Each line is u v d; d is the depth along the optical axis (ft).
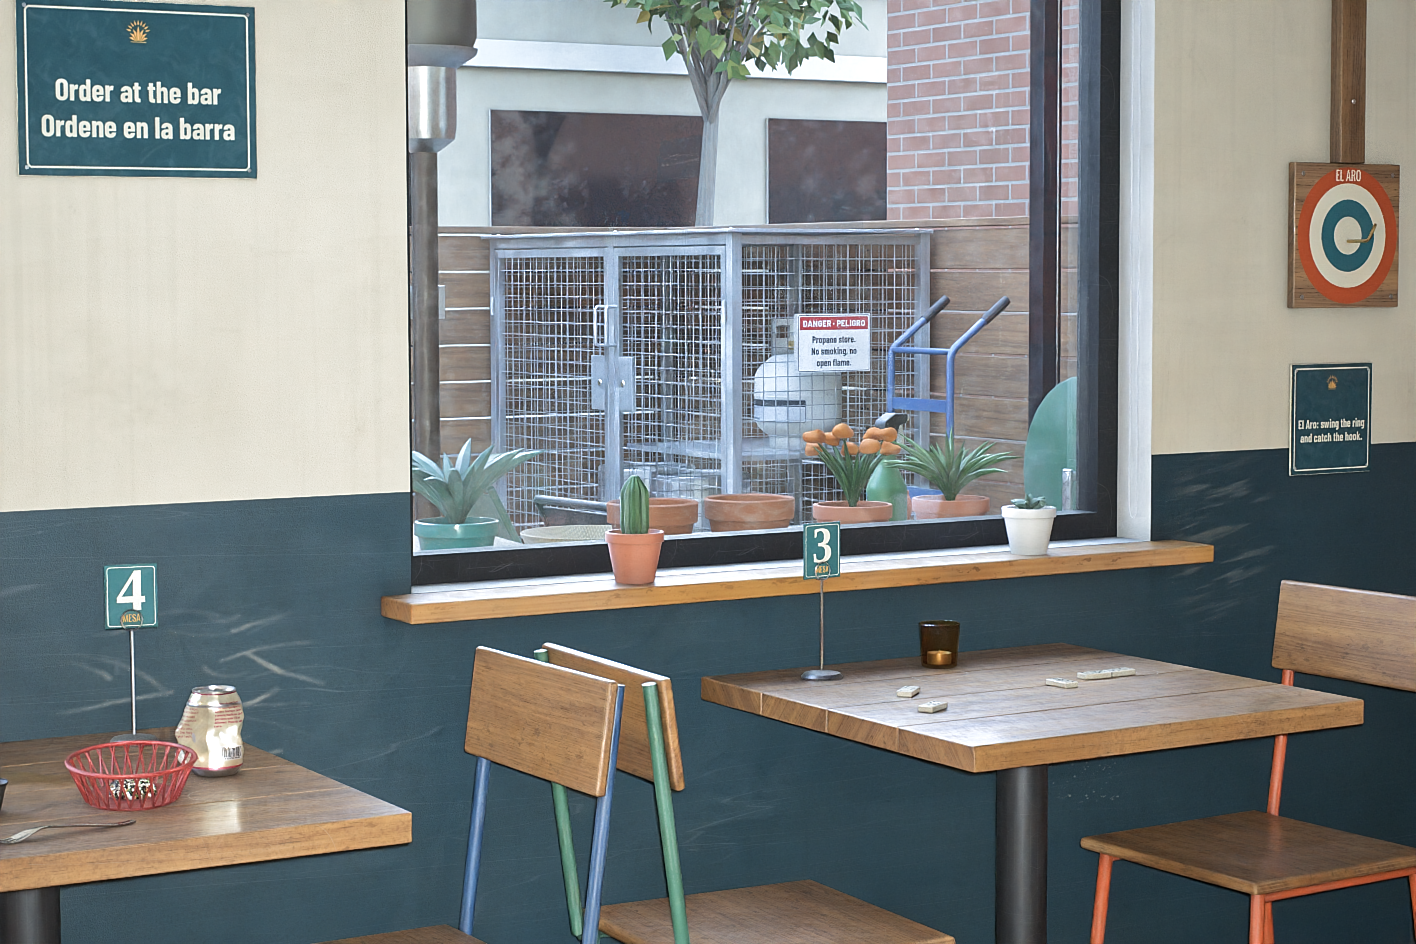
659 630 13.369
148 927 12.075
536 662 11.565
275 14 12.107
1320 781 15.797
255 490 12.208
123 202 11.797
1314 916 15.845
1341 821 15.908
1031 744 11.434
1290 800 15.680
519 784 13.015
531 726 11.531
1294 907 15.755
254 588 12.236
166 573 12.012
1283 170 15.331
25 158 11.540
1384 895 16.138
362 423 12.461
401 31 12.434
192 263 11.981
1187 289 15.013
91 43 11.658
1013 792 12.772
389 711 12.629
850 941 11.740
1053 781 14.742
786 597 13.750
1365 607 13.996
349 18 12.295
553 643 13.062
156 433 11.946
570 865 12.214
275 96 12.133
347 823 9.801
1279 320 15.389
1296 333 15.464
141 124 11.799
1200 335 15.085
